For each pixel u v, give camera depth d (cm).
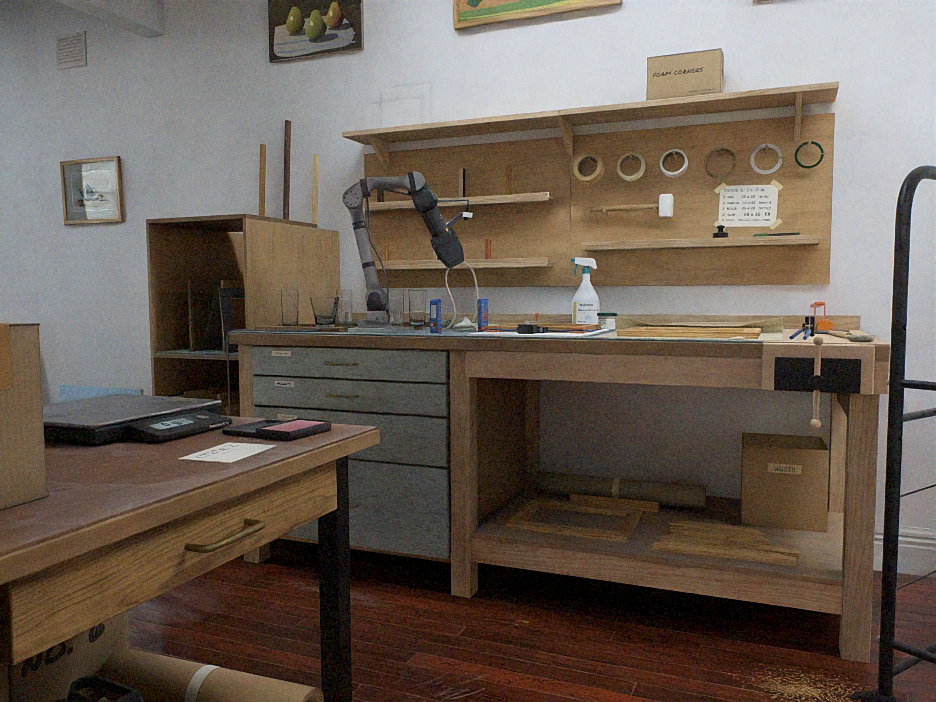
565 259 303.0
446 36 317.7
